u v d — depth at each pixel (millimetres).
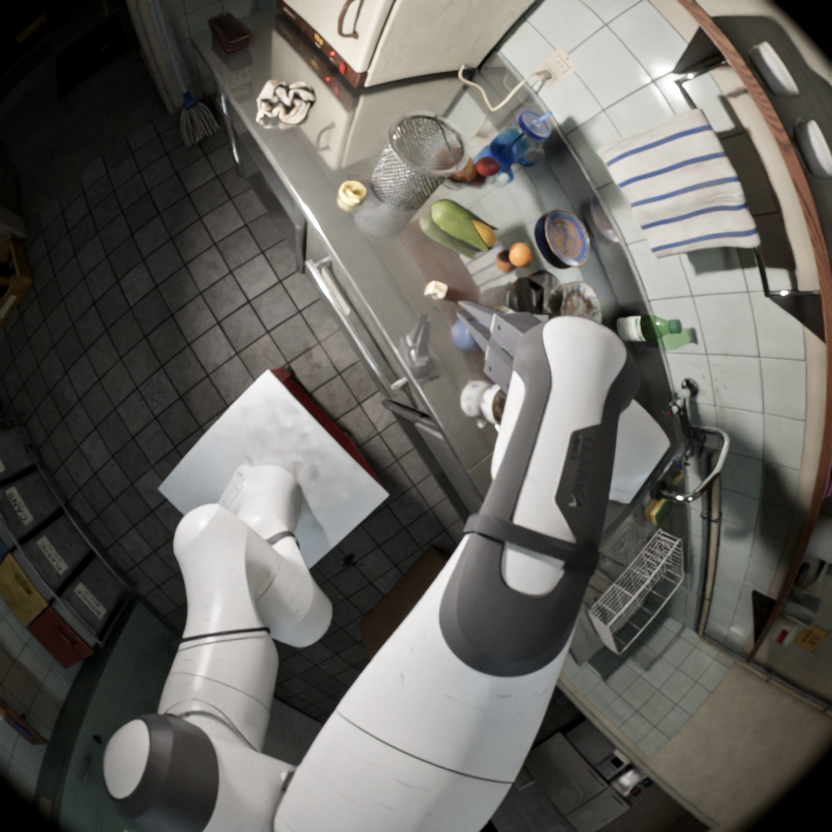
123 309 1103
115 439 1156
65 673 624
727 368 566
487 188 627
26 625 550
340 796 77
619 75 349
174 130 1013
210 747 104
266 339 1320
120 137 910
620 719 971
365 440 1496
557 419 176
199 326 1228
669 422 815
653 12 162
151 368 1181
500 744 96
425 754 92
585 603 898
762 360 459
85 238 971
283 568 399
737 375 545
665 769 550
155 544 1254
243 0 521
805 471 409
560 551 127
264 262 1273
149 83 869
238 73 429
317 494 751
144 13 296
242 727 178
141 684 795
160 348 1185
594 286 739
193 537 334
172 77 746
